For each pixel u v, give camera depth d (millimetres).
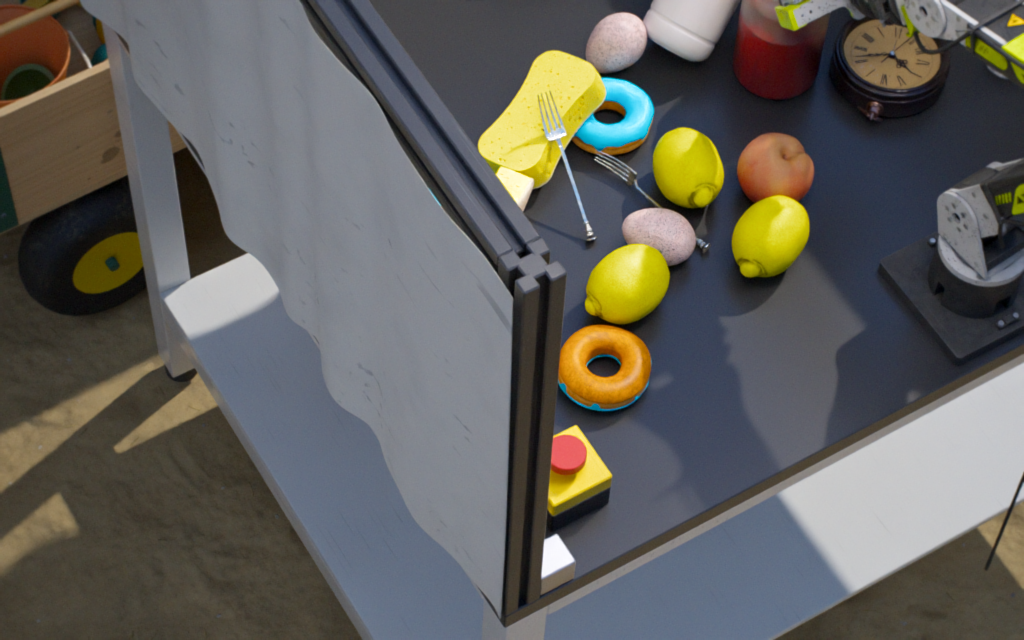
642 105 2678
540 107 2599
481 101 2715
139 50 2635
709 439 2487
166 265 3234
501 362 2002
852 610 3316
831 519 3120
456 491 2290
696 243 2619
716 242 2621
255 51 2260
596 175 2664
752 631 3030
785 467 2472
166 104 2659
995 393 3232
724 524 3111
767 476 2466
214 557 3326
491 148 2628
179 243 3211
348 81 2028
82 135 3215
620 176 2659
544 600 2392
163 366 3491
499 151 2623
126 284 3488
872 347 2555
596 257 2605
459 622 3023
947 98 2739
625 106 2686
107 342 3508
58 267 3359
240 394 3191
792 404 2513
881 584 3339
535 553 2294
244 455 3414
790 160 2600
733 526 3109
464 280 1985
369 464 3141
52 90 3119
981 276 2507
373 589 3044
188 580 3306
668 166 2596
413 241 2052
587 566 2403
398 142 1979
